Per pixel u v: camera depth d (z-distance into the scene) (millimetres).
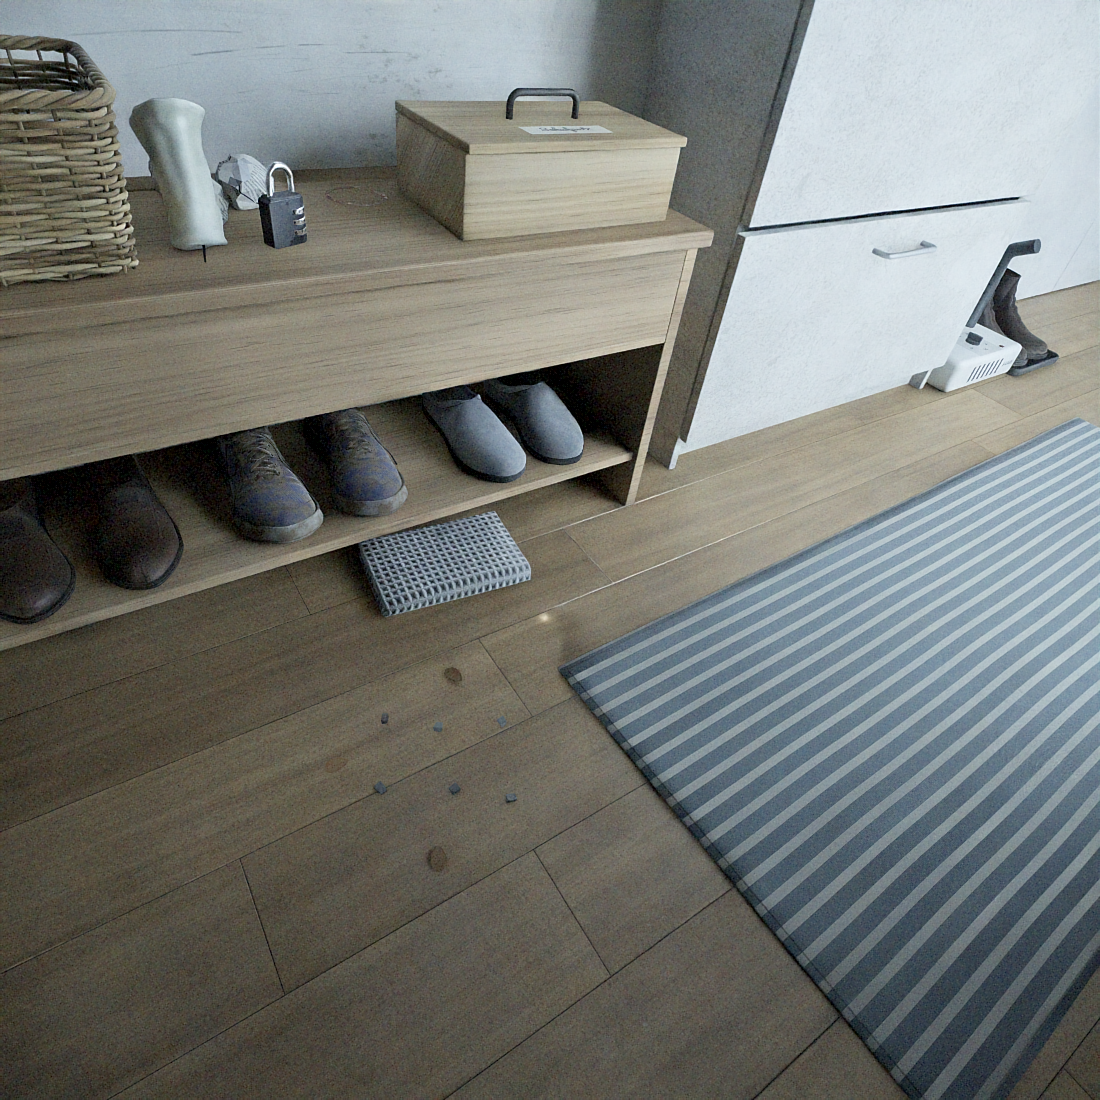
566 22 950
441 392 1168
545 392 1108
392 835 739
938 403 1624
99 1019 595
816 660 986
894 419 1543
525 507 1168
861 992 677
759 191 964
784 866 760
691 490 1258
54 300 560
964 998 684
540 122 798
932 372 1655
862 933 718
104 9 698
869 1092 621
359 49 838
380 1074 590
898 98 999
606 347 944
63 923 644
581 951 678
